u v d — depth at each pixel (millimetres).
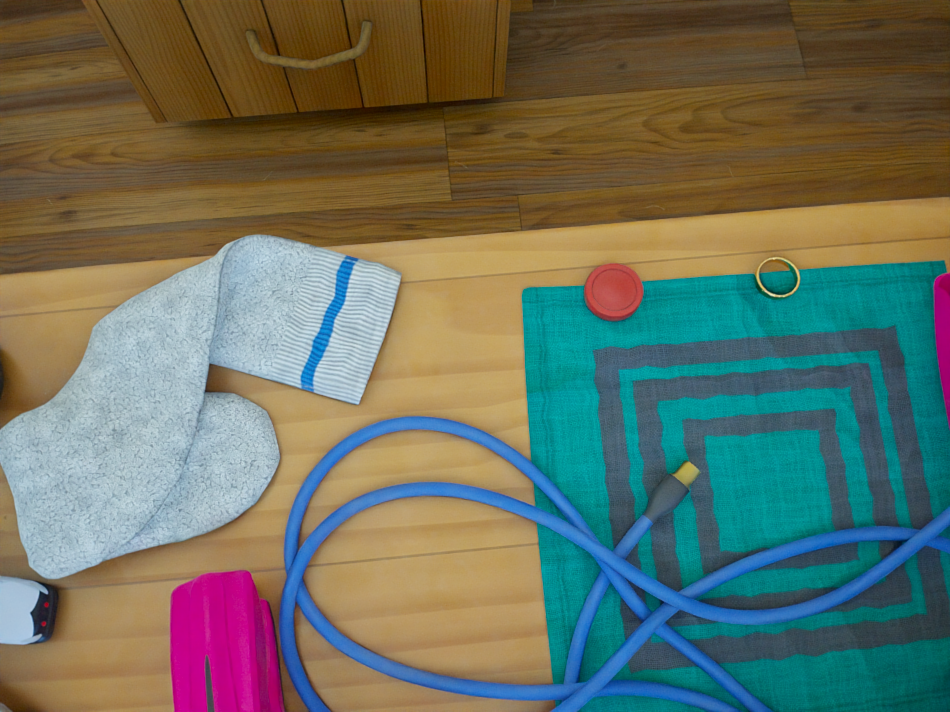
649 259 433
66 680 376
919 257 436
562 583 389
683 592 382
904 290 430
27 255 1222
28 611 367
